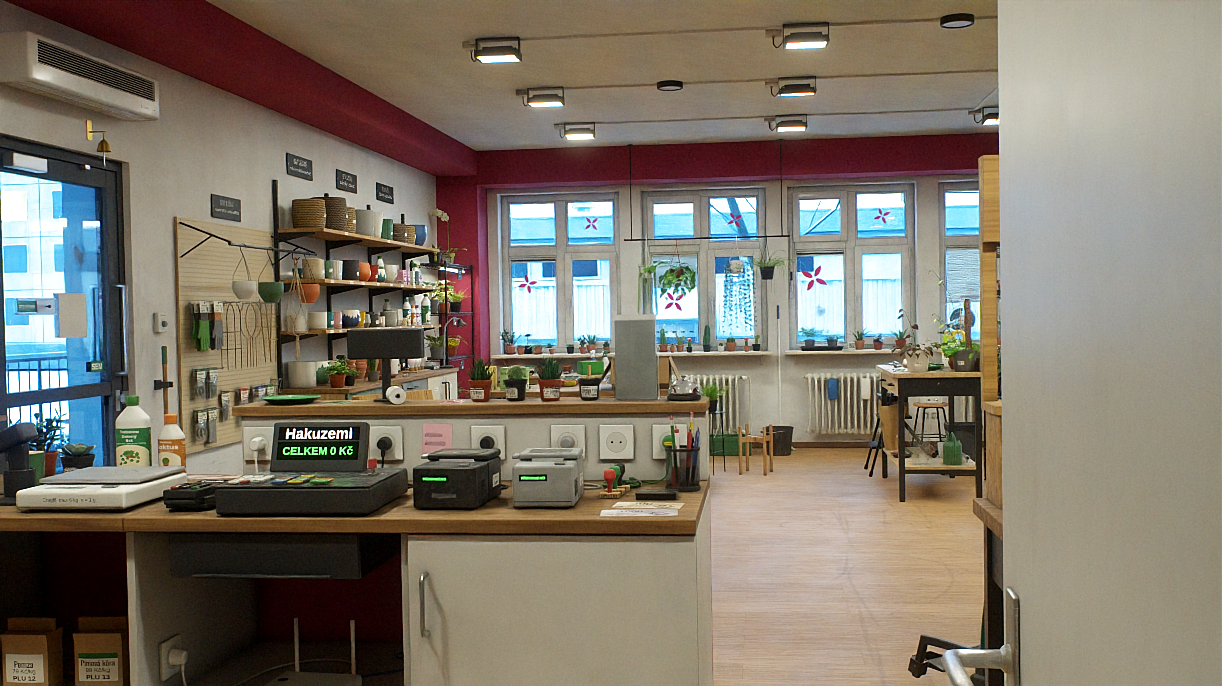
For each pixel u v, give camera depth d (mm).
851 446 10960
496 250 11317
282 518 2385
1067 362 806
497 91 8012
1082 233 758
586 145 10688
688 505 2451
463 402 2931
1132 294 645
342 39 6427
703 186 11063
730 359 11079
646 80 7724
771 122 9312
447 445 2877
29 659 2579
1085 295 752
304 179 7792
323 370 7571
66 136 5116
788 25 6276
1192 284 546
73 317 5249
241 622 2948
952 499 7956
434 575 2356
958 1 5860
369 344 3010
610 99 8392
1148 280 615
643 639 2309
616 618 2314
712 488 8640
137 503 2529
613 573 2313
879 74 7655
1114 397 686
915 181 10835
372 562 2464
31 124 4871
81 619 2607
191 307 6105
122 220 5620
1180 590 570
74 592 3103
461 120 9184
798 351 10756
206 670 2760
